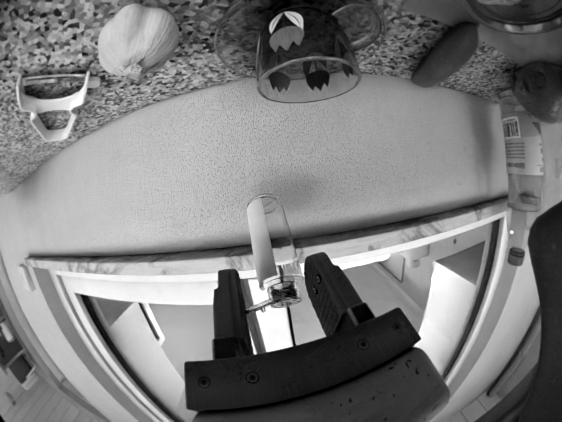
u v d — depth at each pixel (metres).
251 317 0.374
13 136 0.061
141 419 0.359
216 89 0.202
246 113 0.209
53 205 0.204
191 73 0.151
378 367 0.054
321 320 0.110
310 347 0.063
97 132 0.195
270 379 0.052
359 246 0.211
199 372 0.051
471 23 0.056
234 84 0.202
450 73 0.112
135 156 0.207
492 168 0.239
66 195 0.204
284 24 0.081
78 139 0.192
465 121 0.222
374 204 0.234
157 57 0.072
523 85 0.080
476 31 0.058
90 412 0.403
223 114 0.208
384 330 0.066
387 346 0.060
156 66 0.079
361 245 0.211
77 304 0.313
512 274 0.309
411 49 0.128
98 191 0.210
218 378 0.050
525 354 0.376
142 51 0.061
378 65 0.171
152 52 0.066
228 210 0.226
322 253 0.119
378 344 0.061
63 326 0.268
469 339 0.403
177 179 0.216
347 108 0.214
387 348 0.059
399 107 0.216
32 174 0.185
